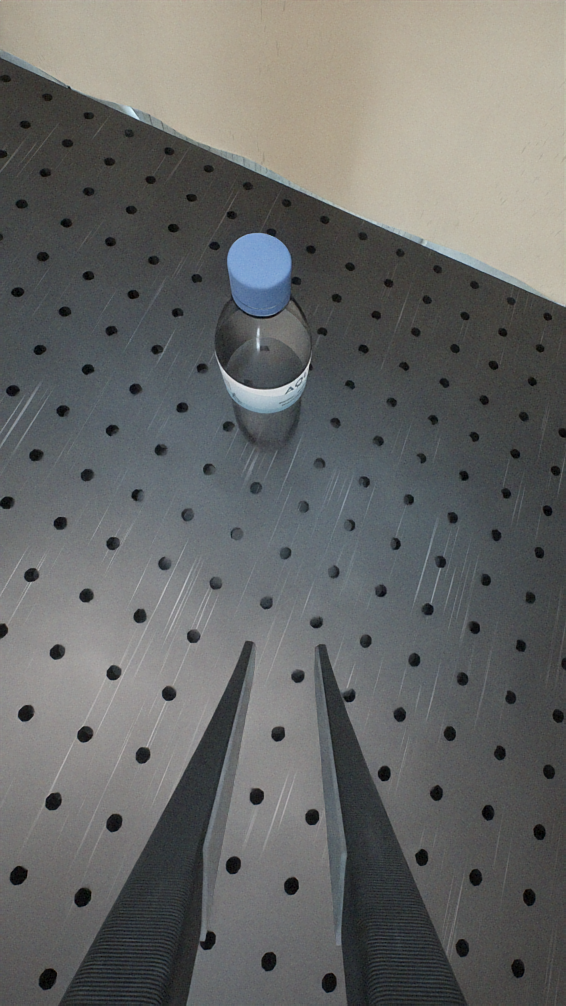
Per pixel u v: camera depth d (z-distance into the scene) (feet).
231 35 1.029
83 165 1.246
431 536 1.120
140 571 0.990
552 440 1.251
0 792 0.849
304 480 1.106
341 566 1.064
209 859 0.215
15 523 0.976
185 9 1.003
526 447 1.232
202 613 0.988
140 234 1.217
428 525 1.126
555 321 1.366
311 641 1.008
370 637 1.040
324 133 1.156
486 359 1.289
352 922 0.187
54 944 0.805
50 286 1.135
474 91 0.948
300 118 1.147
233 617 0.996
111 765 0.887
